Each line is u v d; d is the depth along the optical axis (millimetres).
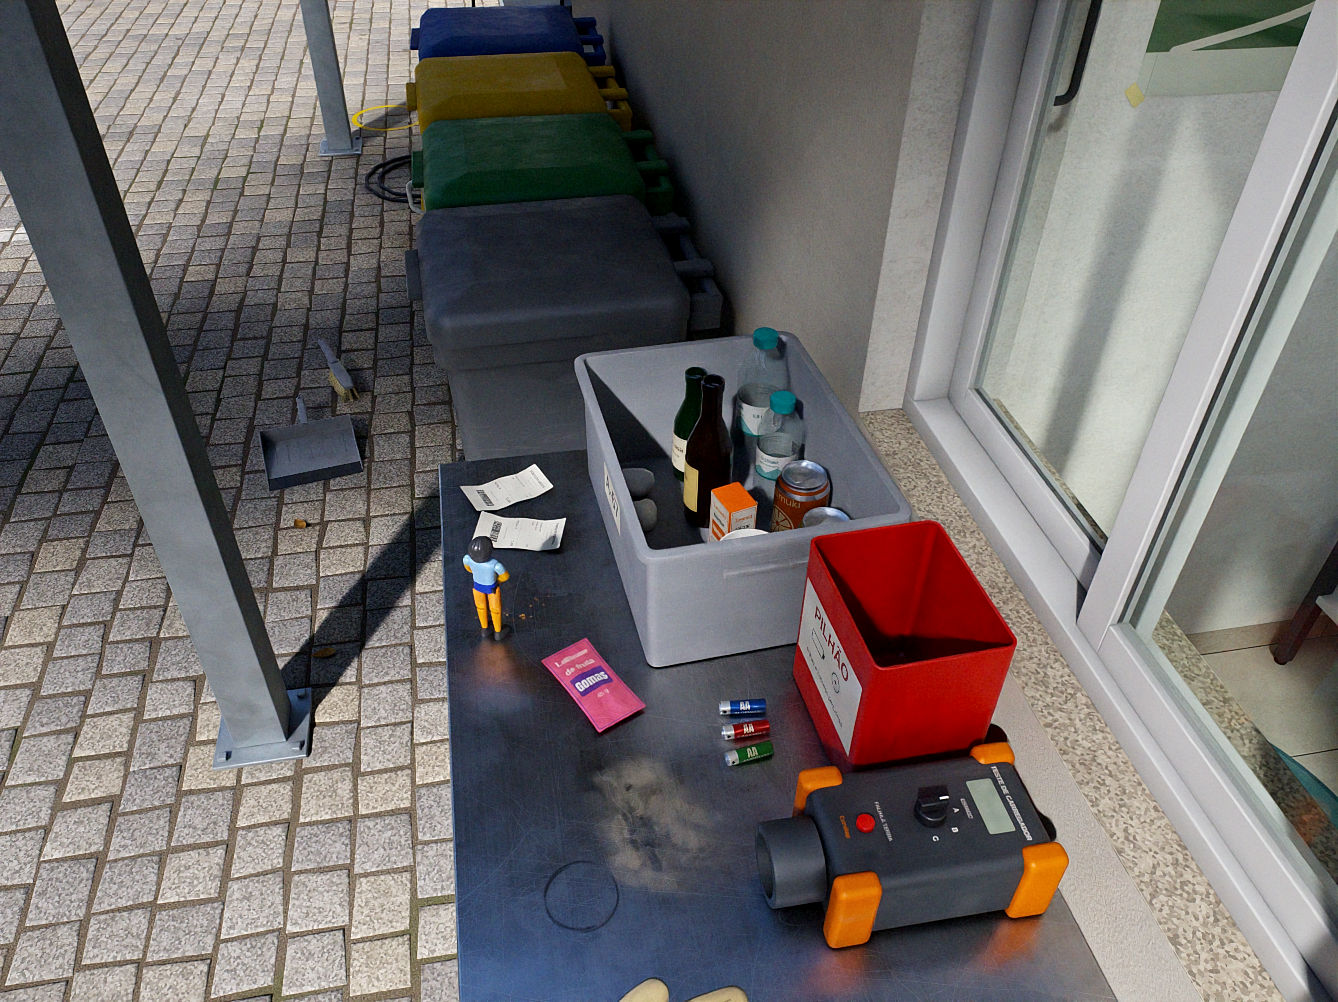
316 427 2883
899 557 1072
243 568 1883
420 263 1828
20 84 1247
